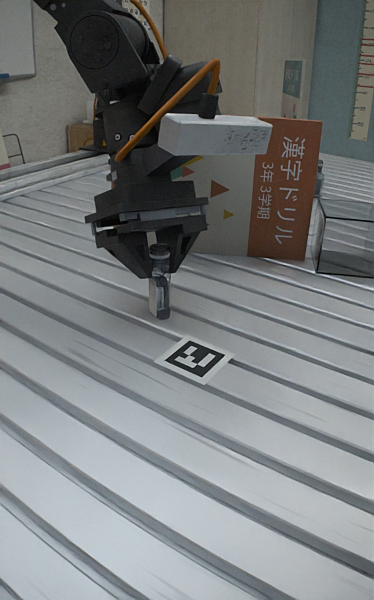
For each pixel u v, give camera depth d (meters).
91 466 0.287
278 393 0.354
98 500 0.263
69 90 1.818
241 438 0.312
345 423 0.323
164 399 0.348
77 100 1.875
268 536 0.241
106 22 0.355
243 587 0.224
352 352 0.403
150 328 0.446
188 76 0.365
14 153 1.686
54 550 0.230
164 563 0.226
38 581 0.212
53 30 1.639
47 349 0.413
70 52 0.375
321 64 2.611
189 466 0.289
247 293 0.501
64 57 1.734
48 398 0.360
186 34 2.136
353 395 0.350
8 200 0.811
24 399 0.343
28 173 0.942
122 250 0.419
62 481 0.275
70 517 0.251
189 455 0.298
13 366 0.379
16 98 1.608
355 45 2.447
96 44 0.366
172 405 0.342
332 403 0.353
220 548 0.235
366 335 0.428
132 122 0.401
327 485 0.275
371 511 0.262
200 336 0.426
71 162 1.035
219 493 0.275
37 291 0.500
